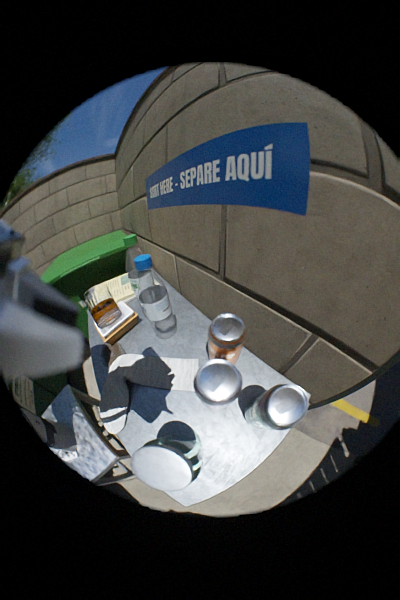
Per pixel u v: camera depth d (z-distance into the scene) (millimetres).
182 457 60
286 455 334
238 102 57
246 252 196
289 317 183
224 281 267
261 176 119
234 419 168
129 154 372
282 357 222
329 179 69
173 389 213
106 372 219
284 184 106
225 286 270
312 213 103
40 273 560
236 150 117
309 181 86
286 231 136
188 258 337
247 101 50
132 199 529
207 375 145
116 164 640
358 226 69
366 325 87
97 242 643
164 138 187
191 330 342
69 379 645
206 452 114
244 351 290
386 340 60
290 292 165
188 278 381
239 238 194
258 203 141
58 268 386
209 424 161
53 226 535
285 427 84
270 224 147
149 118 163
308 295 145
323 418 488
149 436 127
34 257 456
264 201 134
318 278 128
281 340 210
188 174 198
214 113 89
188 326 353
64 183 416
